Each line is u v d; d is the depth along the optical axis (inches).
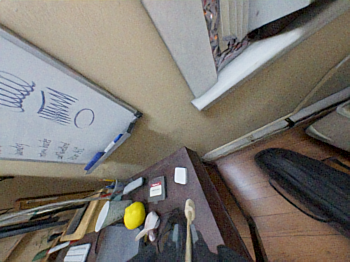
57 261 45.45
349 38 8.68
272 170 17.80
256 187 21.94
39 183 15.93
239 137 24.27
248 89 10.67
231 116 14.57
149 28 4.95
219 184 27.52
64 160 11.91
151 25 4.89
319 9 5.13
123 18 4.48
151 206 10.65
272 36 6.59
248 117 16.36
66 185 19.89
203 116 12.63
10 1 3.50
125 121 9.30
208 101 7.96
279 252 15.82
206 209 6.87
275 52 5.93
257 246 11.69
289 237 15.94
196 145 20.84
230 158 29.39
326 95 17.43
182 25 4.77
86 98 6.62
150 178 13.73
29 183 15.03
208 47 5.96
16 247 43.59
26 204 21.94
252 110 14.76
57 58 4.96
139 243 8.44
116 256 9.29
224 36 7.36
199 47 5.75
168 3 4.10
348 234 11.37
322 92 16.03
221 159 31.15
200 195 7.69
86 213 16.53
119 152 14.55
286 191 17.00
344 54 10.16
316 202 12.89
